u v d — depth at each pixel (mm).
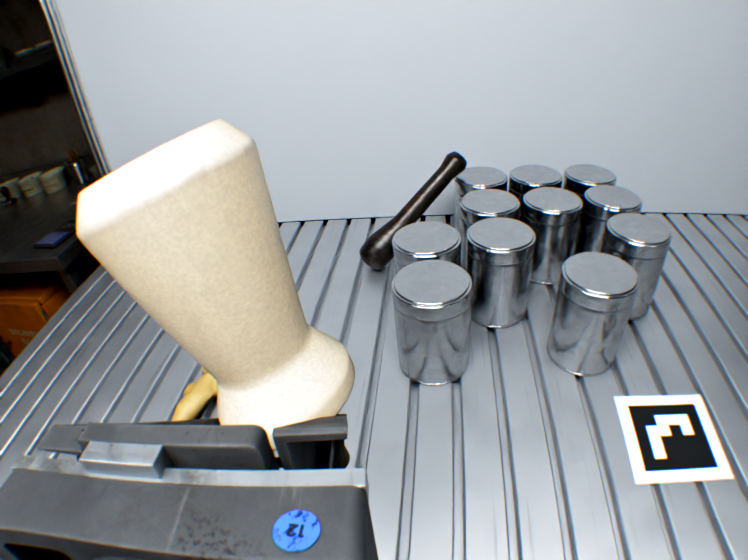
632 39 509
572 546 286
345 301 561
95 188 117
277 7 548
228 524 79
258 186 144
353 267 624
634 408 372
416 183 696
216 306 140
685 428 342
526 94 586
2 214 1295
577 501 311
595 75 551
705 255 553
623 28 503
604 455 342
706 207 642
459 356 416
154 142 697
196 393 423
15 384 486
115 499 84
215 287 137
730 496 280
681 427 344
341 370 180
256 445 94
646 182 636
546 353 447
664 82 536
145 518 80
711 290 490
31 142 1386
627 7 484
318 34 569
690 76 521
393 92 611
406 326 397
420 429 391
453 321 383
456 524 323
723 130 558
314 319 548
